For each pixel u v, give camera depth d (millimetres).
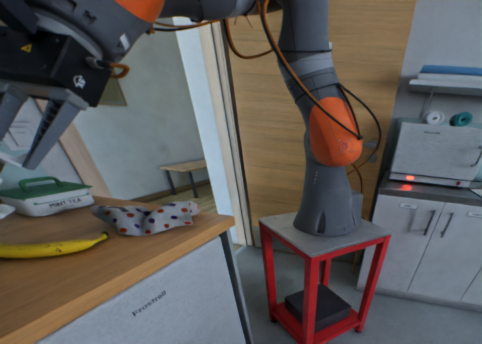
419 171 1272
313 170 819
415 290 1548
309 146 722
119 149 2561
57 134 276
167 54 2805
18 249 436
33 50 260
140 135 2733
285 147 1575
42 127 268
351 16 1139
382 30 1146
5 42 262
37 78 261
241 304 961
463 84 1116
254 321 1395
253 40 1269
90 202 697
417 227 1276
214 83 1435
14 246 439
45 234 538
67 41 261
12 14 239
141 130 2731
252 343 1157
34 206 595
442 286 1483
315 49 565
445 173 1252
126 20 301
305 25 528
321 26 544
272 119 1487
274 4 536
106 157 2463
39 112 729
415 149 1212
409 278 1497
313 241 826
